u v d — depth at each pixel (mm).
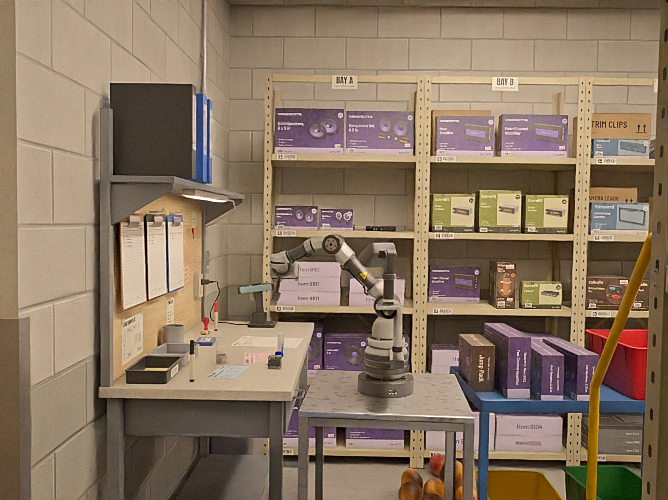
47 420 1621
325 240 1967
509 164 3610
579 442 3598
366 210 4037
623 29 3954
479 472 2181
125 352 2077
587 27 3957
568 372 2303
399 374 1905
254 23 3992
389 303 1555
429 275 3835
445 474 2181
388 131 3566
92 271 1895
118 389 1901
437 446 3648
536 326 4053
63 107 1685
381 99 4001
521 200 3653
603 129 3733
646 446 849
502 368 2330
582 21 3956
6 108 1447
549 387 2221
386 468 3615
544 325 4052
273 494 1924
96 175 1914
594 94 3976
